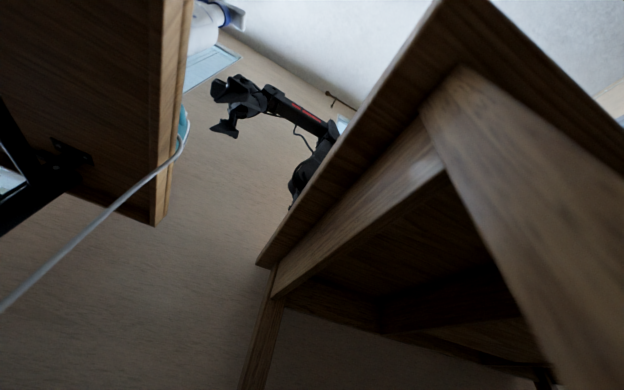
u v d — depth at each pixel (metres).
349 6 1.412
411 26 1.440
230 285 0.611
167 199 0.444
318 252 0.345
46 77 0.264
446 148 0.163
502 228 0.105
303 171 0.514
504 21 0.173
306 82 1.795
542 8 1.288
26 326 0.405
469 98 0.163
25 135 0.350
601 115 0.212
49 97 0.286
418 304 0.561
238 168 0.884
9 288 0.422
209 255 0.632
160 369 0.453
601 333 0.067
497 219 0.109
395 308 0.625
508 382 0.885
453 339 0.579
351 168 0.310
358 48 1.576
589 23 1.305
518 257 0.094
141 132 0.307
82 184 0.435
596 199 0.080
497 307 0.403
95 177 0.410
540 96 0.208
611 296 0.068
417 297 0.573
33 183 0.321
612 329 0.066
